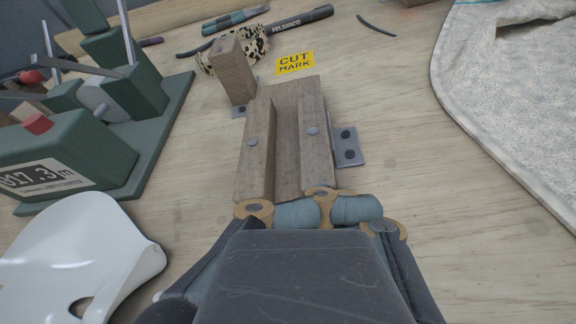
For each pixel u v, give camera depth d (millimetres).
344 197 92
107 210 223
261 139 182
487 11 298
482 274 139
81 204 220
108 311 154
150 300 178
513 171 167
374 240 77
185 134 301
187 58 457
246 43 432
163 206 234
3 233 267
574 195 148
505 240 146
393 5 383
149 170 267
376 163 204
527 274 134
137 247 203
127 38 293
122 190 248
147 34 612
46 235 208
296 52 364
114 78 282
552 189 153
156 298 168
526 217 151
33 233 204
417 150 202
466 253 147
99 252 212
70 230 215
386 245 73
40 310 183
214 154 263
